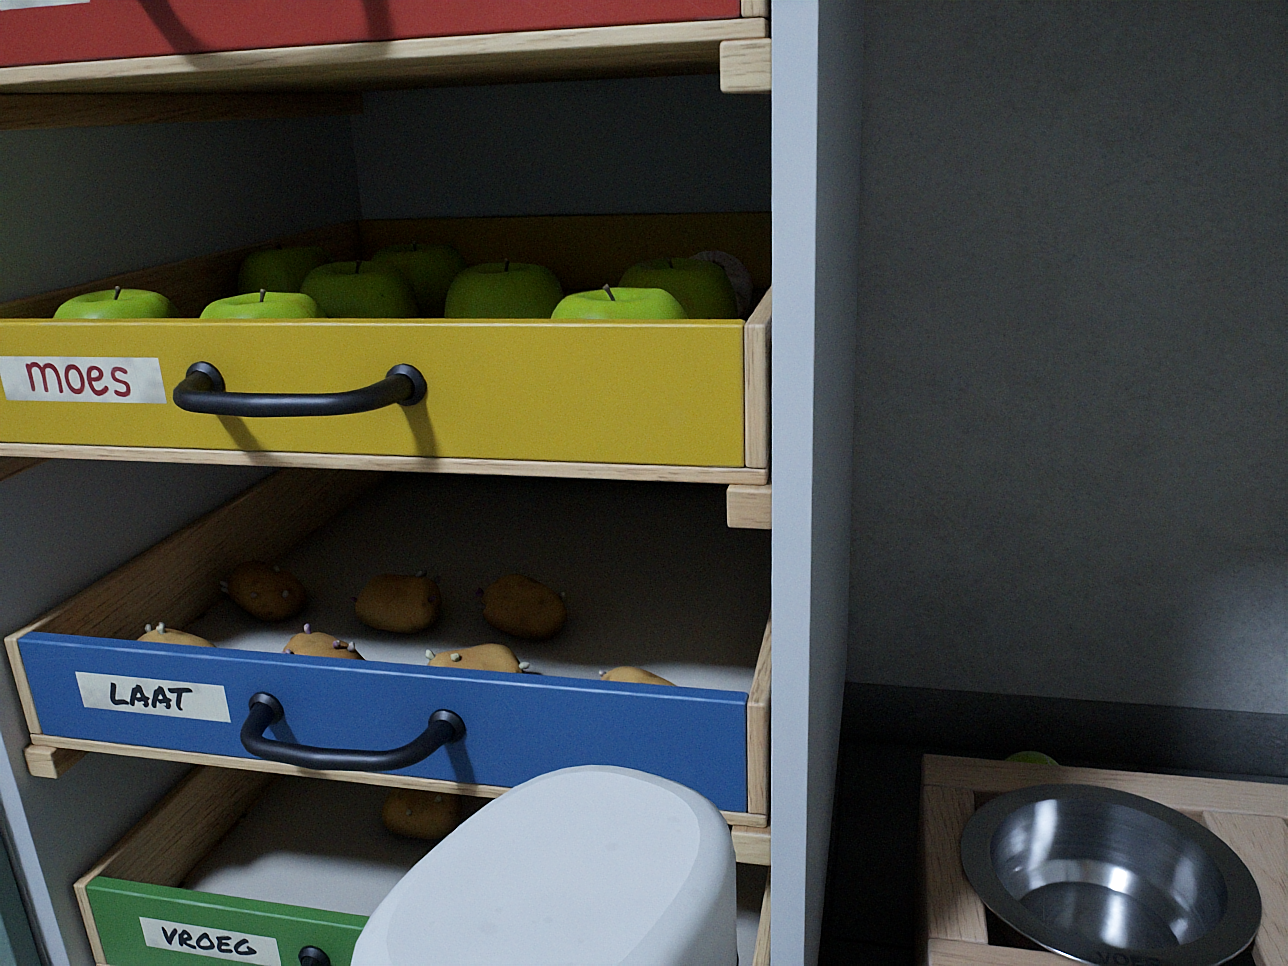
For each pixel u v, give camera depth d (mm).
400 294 676
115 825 731
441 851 207
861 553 1074
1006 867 780
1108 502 1000
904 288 975
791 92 410
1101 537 1013
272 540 885
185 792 783
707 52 513
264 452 539
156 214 749
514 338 486
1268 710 1034
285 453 536
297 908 658
